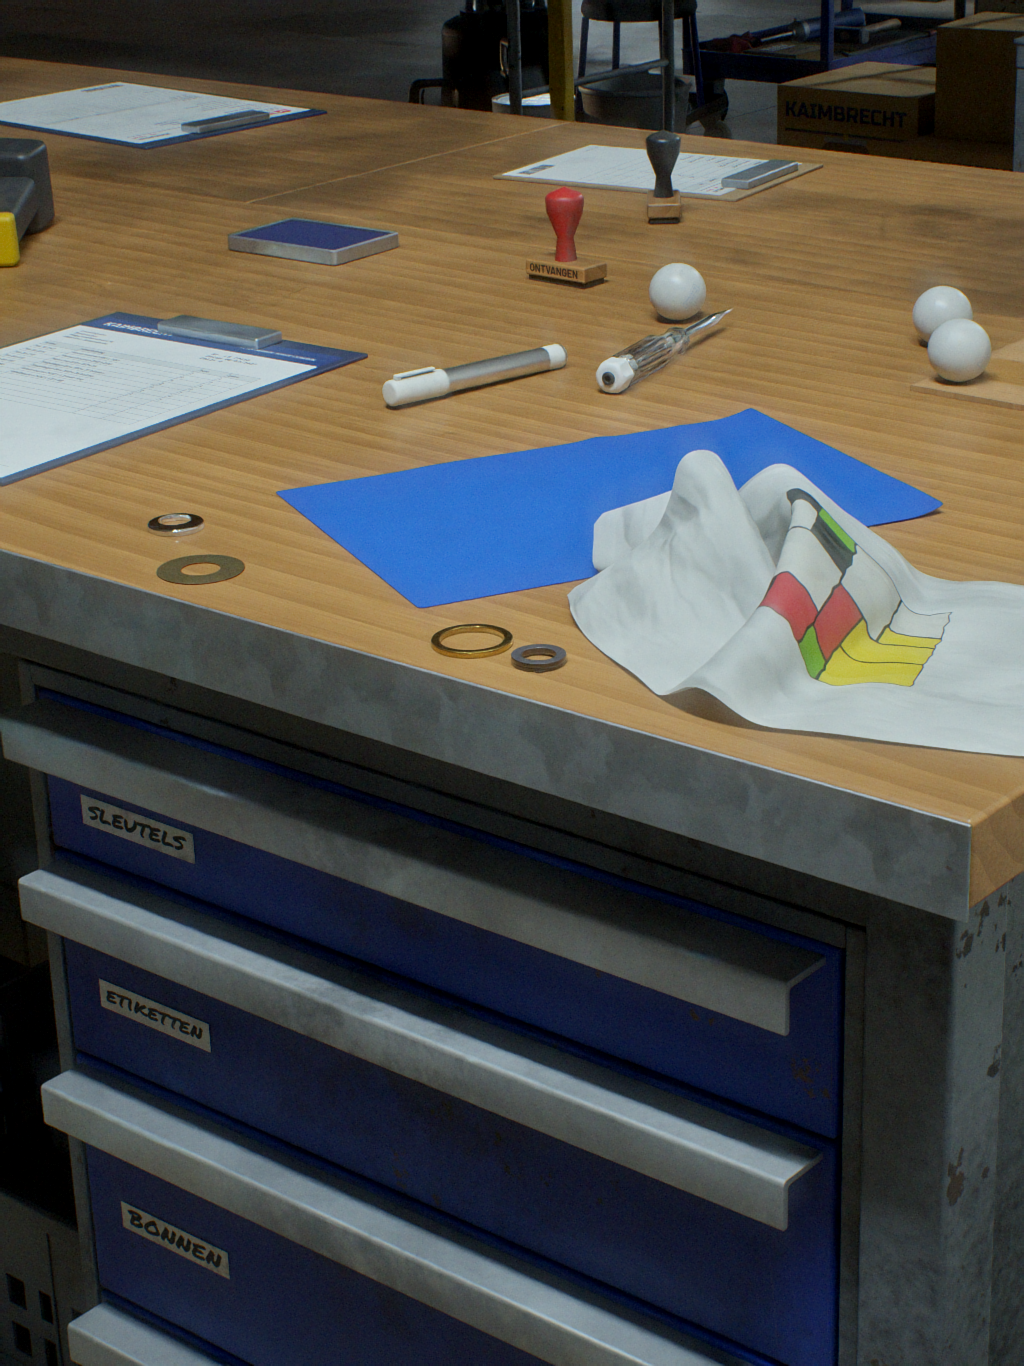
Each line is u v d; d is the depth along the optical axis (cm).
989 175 220.3
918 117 515.7
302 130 249.7
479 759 120.2
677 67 874.2
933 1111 114.5
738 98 815.3
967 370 159.0
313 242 199.6
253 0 1062.6
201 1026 147.8
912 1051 114.3
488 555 134.8
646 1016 125.1
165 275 195.6
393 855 128.3
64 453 152.8
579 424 156.3
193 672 131.4
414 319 181.0
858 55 741.0
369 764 132.2
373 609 128.1
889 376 164.0
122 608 133.5
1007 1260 133.5
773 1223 119.4
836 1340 124.2
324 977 137.4
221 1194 146.0
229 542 138.2
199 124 248.1
